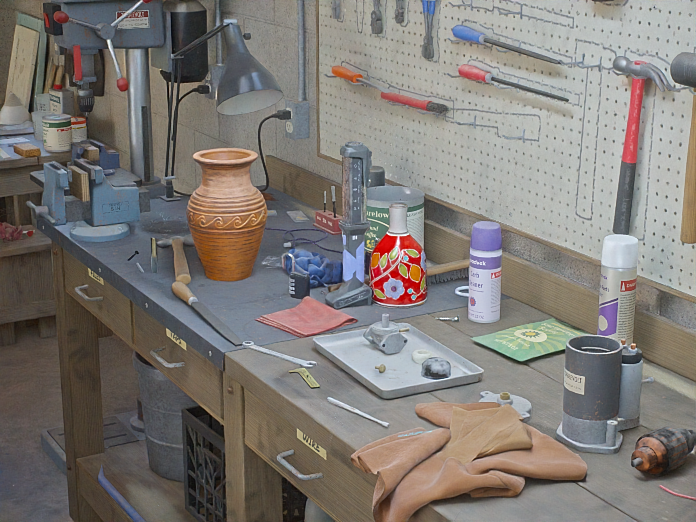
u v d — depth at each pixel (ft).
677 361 8.008
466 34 9.352
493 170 9.499
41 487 13.142
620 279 7.903
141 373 11.430
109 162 13.110
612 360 6.858
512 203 9.355
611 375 6.882
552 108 8.810
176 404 11.377
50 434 13.869
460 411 7.246
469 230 10.031
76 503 12.279
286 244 10.617
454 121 9.520
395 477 6.560
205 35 10.854
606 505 6.397
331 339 8.481
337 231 11.029
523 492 6.526
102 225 10.899
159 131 15.348
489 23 9.290
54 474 13.419
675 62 7.470
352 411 7.457
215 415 8.986
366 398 7.665
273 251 10.552
